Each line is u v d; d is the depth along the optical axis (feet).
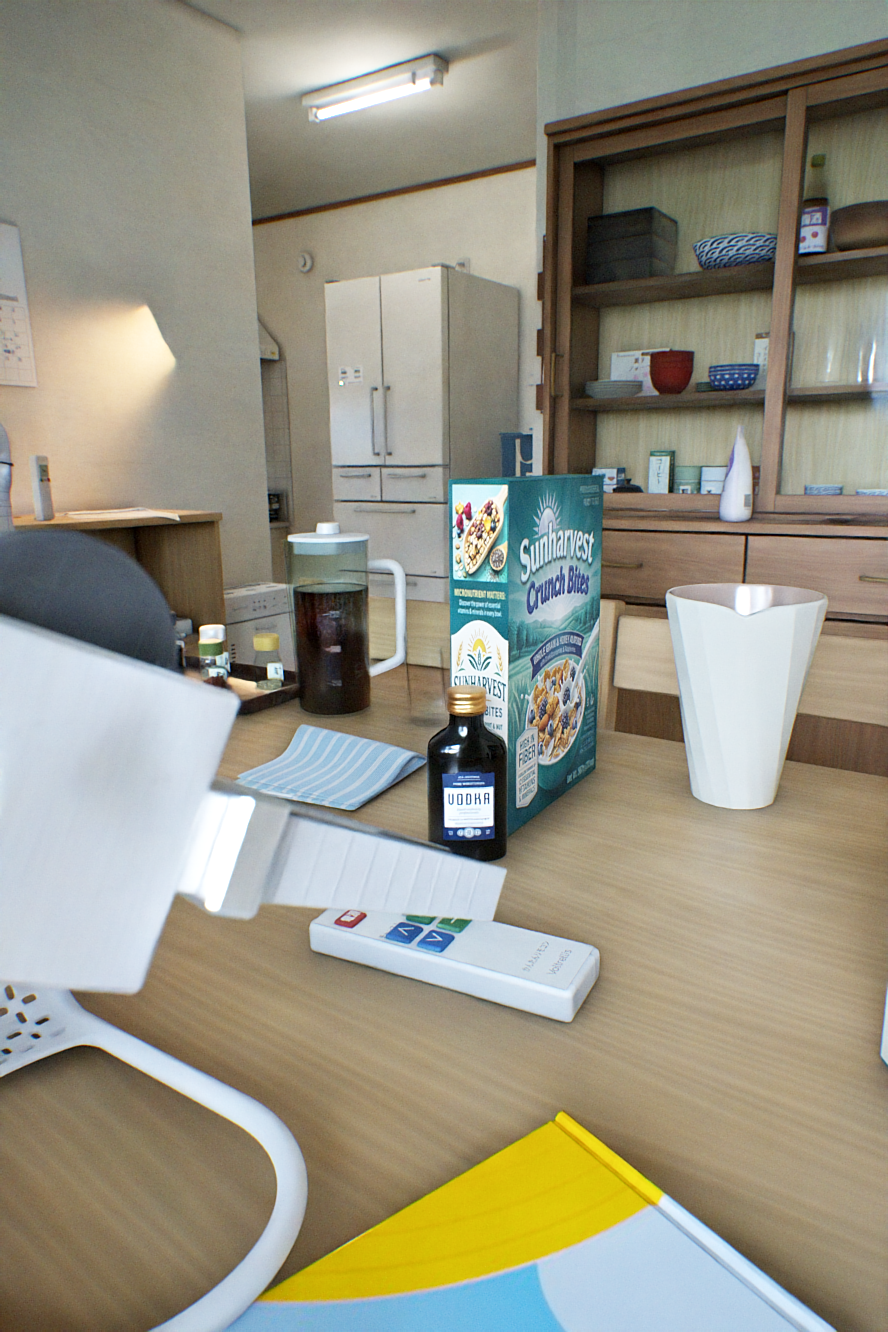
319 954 1.926
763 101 7.030
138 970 0.587
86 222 9.435
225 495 11.398
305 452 19.452
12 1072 1.570
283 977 1.842
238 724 3.625
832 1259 1.192
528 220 15.594
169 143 10.148
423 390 14.504
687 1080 1.528
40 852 0.538
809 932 1.998
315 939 1.918
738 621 2.464
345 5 10.151
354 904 0.726
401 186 16.713
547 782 2.698
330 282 15.170
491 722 2.445
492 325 15.289
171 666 0.607
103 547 0.601
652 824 2.592
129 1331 1.105
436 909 0.819
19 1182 1.332
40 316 9.140
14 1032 1.635
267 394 19.718
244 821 0.609
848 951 1.922
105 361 9.794
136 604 0.619
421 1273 1.100
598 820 2.624
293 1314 1.050
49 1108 1.481
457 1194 1.215
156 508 10.559
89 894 0.560
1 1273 1.186
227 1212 1.272
